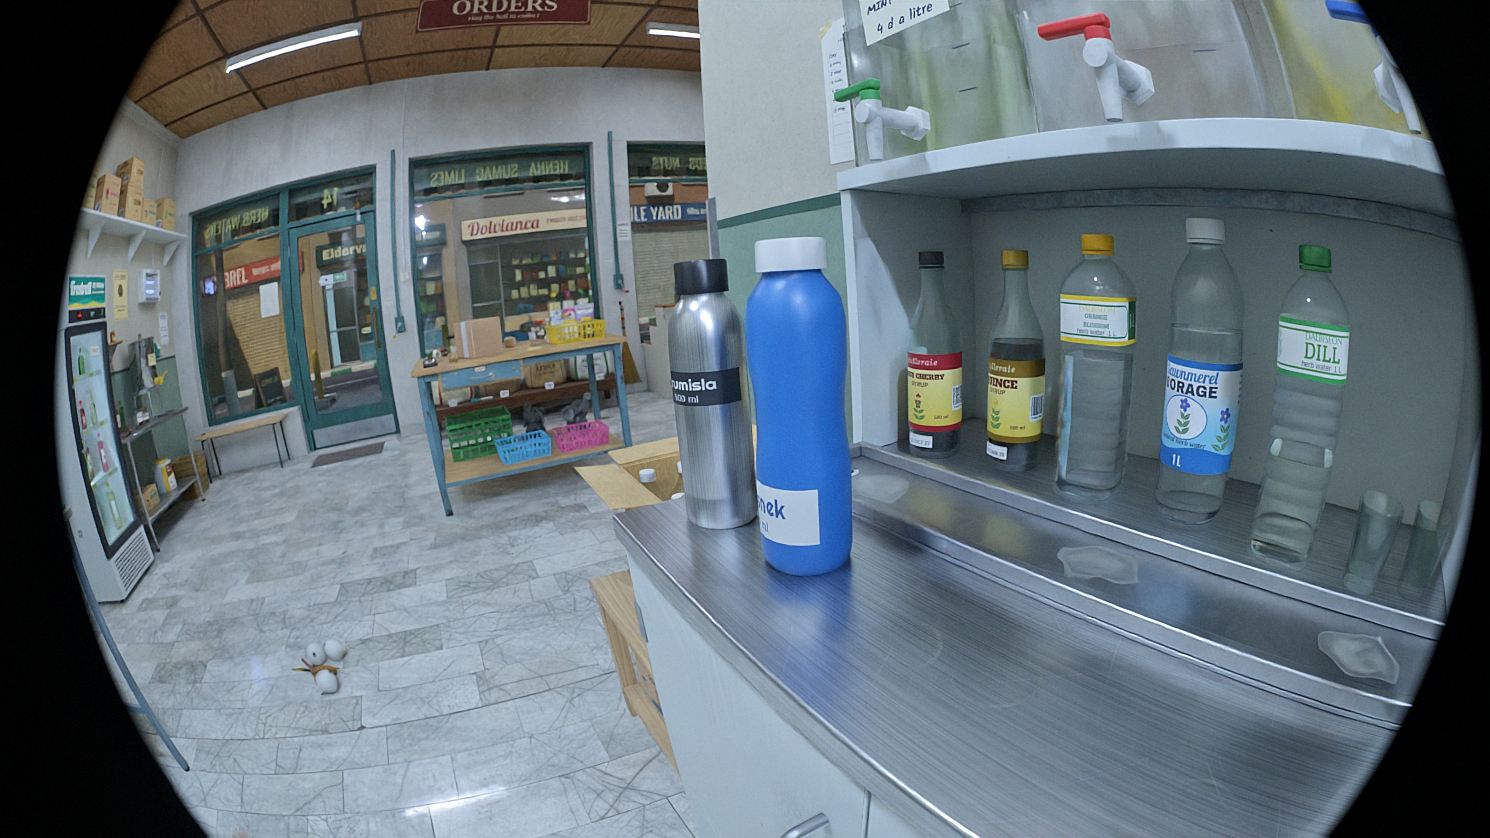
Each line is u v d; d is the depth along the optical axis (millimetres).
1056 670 277
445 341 7353
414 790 911
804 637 349
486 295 15749
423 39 3150
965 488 547
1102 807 169
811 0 931
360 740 1027
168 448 2589
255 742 833
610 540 2387
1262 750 152
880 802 245
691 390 490
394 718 1157
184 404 2991
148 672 791
